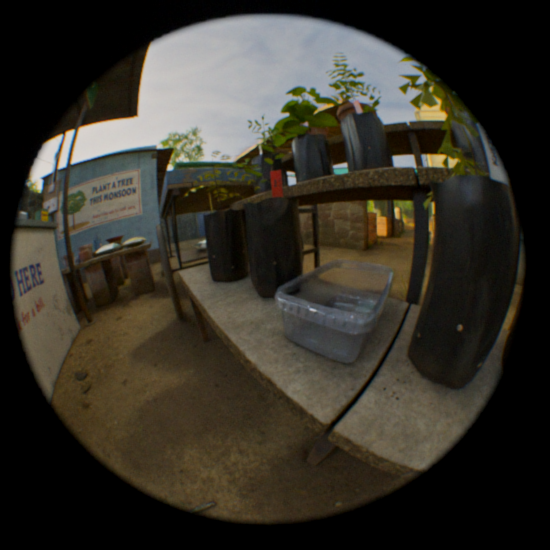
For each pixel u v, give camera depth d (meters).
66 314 0.564
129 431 0.225
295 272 0.339
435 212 0.105
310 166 0.455
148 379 0.479
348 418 0.097
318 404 0.120
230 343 0.242
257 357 0.194
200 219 9.434
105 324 0.838
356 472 0.141
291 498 0.106
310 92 0.394
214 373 0.557
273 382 0.157
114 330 0.787
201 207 1.515
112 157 1.989
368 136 0.278
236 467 0.206
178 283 1.674
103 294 1.138
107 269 1.249
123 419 0.260
